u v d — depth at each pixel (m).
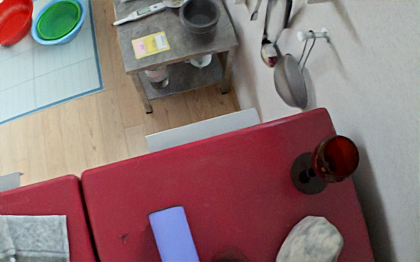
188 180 0.508
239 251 0.475
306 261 0.372
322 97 0.669
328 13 0.536
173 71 1.543
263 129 0.534
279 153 0.522
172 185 0.505
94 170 0.512
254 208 0.495
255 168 0.514
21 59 1.683
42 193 0.496
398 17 0.353
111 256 0.469
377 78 0.450
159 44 1.175
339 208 0.494
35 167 1.493
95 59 1.674
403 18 0.343
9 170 1.484
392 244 0.489
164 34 1.190
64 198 0.495
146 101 1.447
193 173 0.511
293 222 0.488
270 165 0.516
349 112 0.569
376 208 0.535
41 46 1.708
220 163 0.516
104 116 1.578
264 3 0.836
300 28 0.673
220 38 1.187
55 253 0.459
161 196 0.500
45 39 1.675
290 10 0.657
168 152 0.522
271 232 0.484
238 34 1.197
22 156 1.509
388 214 0.494
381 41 0.410
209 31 1.189
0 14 1.708
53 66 1.664
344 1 0.470
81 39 1.716
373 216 0.550
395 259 0.481
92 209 0.491
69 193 0.498
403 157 0.426
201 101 1.605
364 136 0.534
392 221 0.483
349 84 0.542
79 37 1.721
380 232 0.530
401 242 0.458
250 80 1.220
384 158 0.482
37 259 0.453
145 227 0.485
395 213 0.470
